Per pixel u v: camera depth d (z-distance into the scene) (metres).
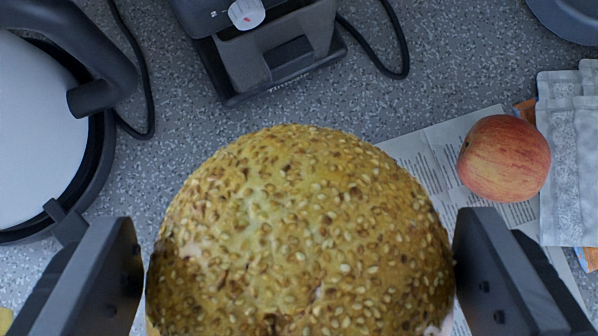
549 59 0.445
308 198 0.098
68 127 0.366
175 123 0.431
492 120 0.375
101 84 0.361
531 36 0.449
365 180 0.102
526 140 0.361
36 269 0.406
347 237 0.095
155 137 0.429
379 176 0.105
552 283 0.091
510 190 0.367
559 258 0.410
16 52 0.322
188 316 0.097
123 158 0.425
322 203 0.098
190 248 0.100
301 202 0.098
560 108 0.415
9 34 0.335
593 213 0.391
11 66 0.308
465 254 0.106
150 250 0.410
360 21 0.451
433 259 0.102
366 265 0.094
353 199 0.099
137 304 0.111
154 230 0.413
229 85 0.415
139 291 0.112
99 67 0.307
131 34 0.442
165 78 0.439
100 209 0.416
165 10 0.452
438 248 0.104
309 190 0.099
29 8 0.239
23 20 0.241
